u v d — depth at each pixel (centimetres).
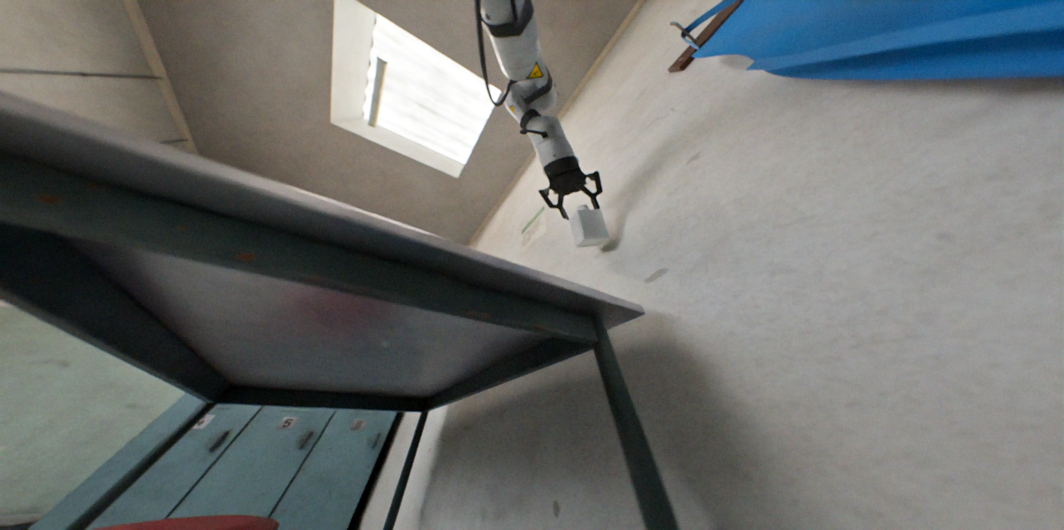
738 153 35.6
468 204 271.5
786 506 17.2
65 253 20.1
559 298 28.8
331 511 102.0
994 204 16.3
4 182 13.2
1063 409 11.9
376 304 29.1
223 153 220.9
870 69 22.8
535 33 34.5
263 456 103.9
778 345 21.7
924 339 16.0
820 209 24.1
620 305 30.6
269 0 147.4
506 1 29.6
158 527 34.6
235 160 226.4
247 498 94.7
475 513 45.1
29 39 125.4
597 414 33.8
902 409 15.4
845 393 17.5
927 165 19.6
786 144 30.2
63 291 21.3
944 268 16.6
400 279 21.5
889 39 19.4
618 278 44.1
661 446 25.5
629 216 50.8
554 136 46.4
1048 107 16.4
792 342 21.1
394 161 230.0
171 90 182.1
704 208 35.8
